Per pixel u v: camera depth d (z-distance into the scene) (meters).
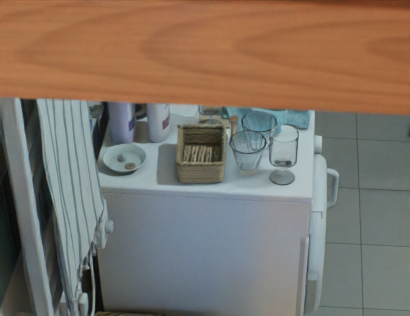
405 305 3.130
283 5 0.420
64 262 1.814
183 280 2.446
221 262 2.396
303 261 2.369
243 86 0.446
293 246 2.342
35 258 1.741
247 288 2.442
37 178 1.735
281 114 2.428
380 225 3.435
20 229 1.706
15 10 0.433
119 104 2.321
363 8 0.417
